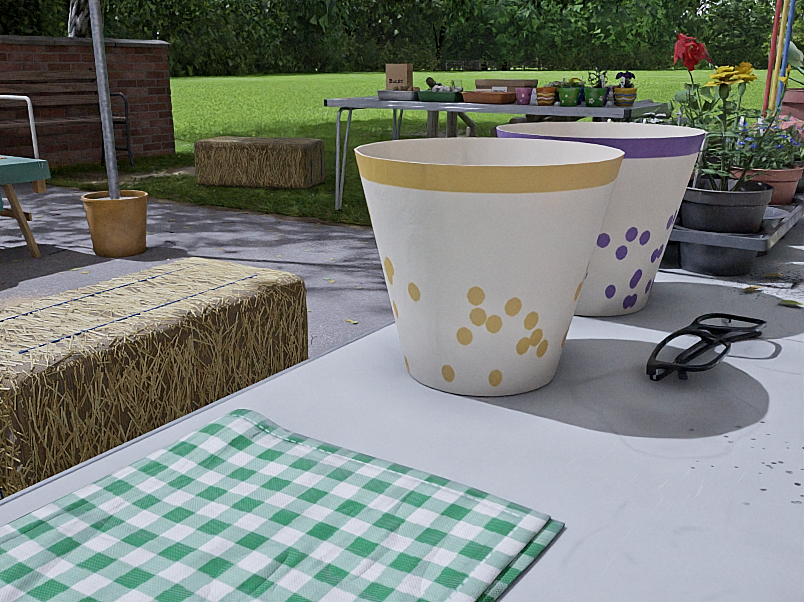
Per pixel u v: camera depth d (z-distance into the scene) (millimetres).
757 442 444
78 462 1604
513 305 471
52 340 1656
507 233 447
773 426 464
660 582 324
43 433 1521
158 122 7721
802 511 376
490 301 469
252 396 504
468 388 501
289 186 5780
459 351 489
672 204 634
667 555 342
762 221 847
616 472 411
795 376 538
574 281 489
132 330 1717
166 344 1763
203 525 357
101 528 355
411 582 317
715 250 778
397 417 474
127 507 372
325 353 576
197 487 389
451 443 442
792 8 1381
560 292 482
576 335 617
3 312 1841
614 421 469
